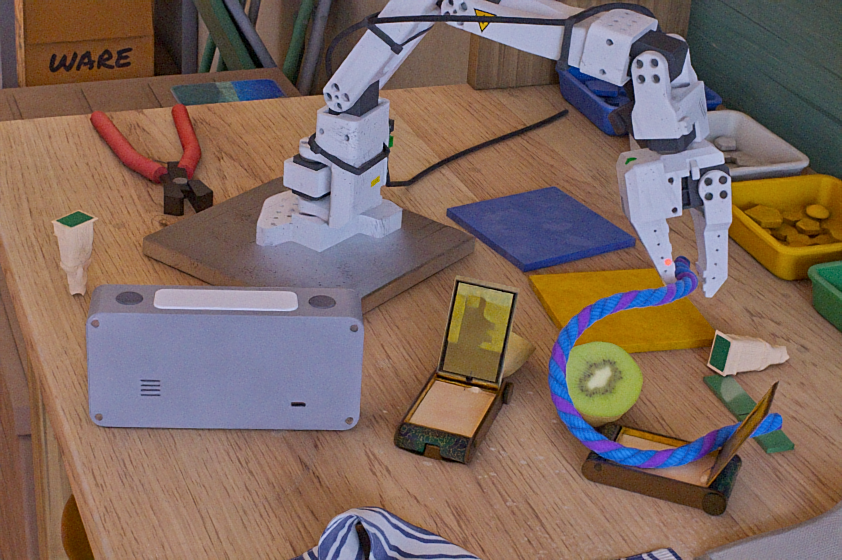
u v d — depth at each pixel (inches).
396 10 41.36
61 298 43.72
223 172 51.93
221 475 36.73
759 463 38.56
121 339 37.01
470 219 49.27
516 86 60.66
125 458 37.07
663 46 39.03
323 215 45.67
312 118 56.57
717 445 37.63
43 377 40.76
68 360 40.82
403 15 41.32
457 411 39.16
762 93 57.78
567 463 38.09
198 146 52.42
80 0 138.12
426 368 41.64
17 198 49.23
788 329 44.78
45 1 137.01
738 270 47.93
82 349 41.36
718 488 36.45
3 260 47.09
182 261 45.34
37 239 46.82
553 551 34.95
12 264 45.38
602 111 56.47
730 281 47.24
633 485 37.05
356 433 38.68
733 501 37.05
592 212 50.31
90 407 37.80
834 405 41.21
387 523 33.92
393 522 34.24
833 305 44.63
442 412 39.08
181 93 94.20
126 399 37.78
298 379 37.89
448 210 49.82
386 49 41.97
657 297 39.37
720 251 40.96
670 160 39.94
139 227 47.95
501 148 55.20
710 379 41.72
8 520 75.13
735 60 59.22
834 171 54.13
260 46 102.42
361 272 44.98
